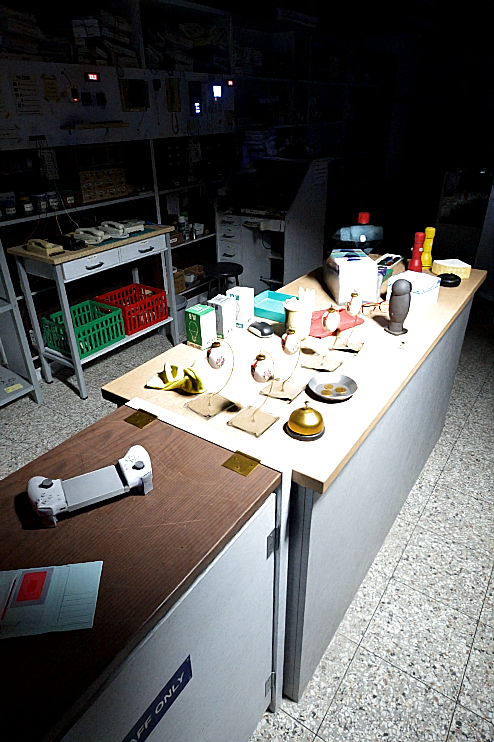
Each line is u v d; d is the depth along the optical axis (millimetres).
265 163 4260
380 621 1588
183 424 1055
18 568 729
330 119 5300
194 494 863
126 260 2811
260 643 1113
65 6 2759
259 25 3934
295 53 4299
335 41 4979
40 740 531
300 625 1200
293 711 1355
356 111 5768
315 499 999
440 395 2089
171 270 3155
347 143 6248
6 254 2861
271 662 1227
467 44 7585
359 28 5253
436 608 1626
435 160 8519
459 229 4743
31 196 2815
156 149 3562
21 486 888
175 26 3447
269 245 4353
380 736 1298
